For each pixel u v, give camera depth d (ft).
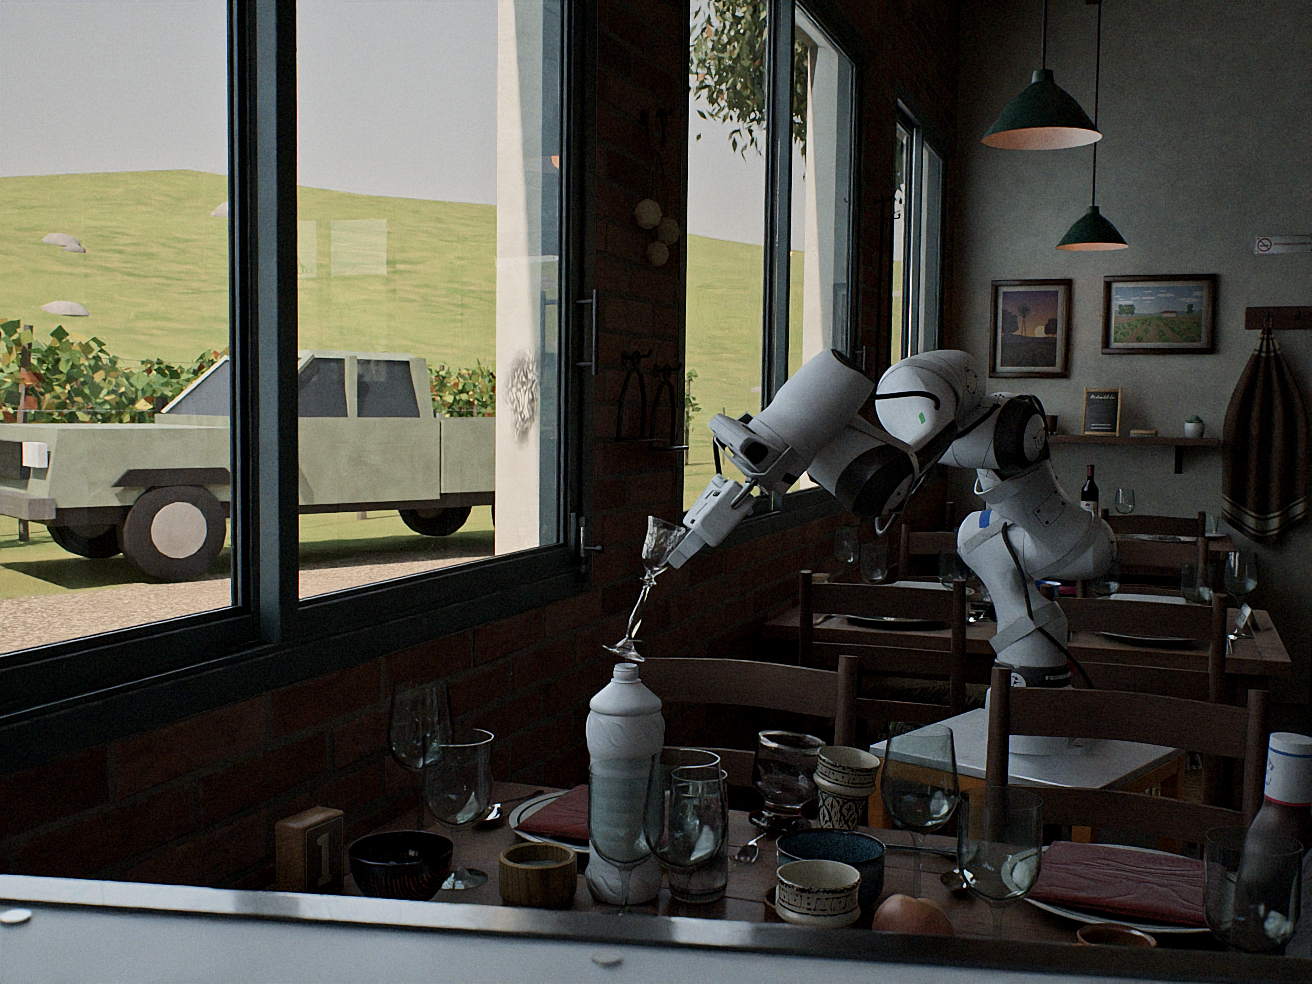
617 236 8.290
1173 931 4.419
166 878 4.693
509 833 5.585
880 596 9.732
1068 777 6.663
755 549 11.358
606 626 8.345
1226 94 19.436
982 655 10.605
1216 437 19.740
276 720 5.258
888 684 13.272
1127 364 20.113
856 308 14.739
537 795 6.099
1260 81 19.270
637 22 8.488
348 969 1.578
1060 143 11.652
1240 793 9.936
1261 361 19.271
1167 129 19.739
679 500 9.509
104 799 4.411
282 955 1.615
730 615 10.752
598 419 8.114
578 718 7.997
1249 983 1.560
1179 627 9.054
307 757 5.457
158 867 4.653
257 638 5.365
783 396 5.165
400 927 1.694
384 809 6.007
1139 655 9.992
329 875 4.838
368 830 5.888
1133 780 6.840
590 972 1.578
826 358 5.162
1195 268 19.710
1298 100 19.114
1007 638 7.167
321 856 4.795
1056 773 6.733
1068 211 20.292
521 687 7.280
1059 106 10.928
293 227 5.281
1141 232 19.944
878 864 4.732
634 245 8.560
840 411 5.130
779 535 12.052
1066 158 20.256
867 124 14.892
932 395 5.696
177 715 4.711
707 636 10.227
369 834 5.548
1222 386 19.671
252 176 5.238
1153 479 20.074
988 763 6.328
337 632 5.634
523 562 7.284
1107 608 9.191
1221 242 19.567
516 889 4.711
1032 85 11.179
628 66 8.379
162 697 4.637
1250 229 19.425
